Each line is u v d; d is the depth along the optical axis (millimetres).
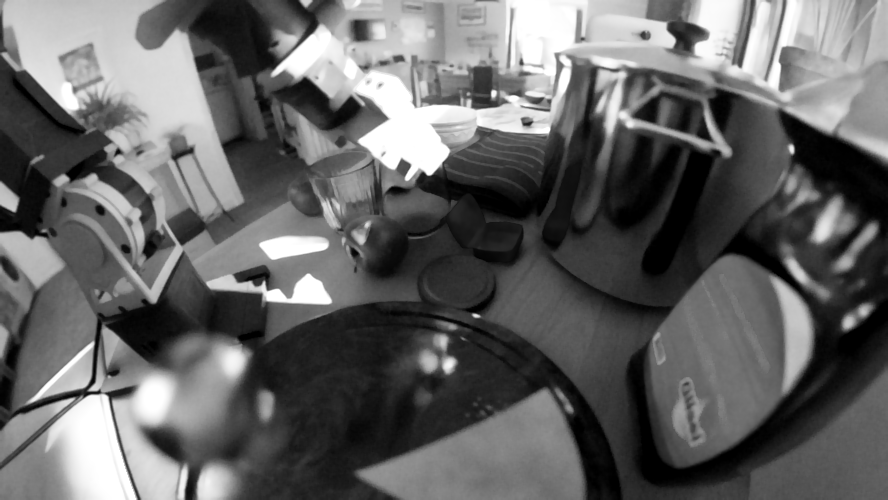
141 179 146
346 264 310
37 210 71
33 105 61
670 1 1499
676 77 126
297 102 163
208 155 1864
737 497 114
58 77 614
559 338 236
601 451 143
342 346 204
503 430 108
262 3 100
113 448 116
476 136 655
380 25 3870
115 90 990
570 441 102
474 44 5155
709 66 125
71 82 709
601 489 126
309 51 137
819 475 70
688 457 104
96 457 104
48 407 110
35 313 1021
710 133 134
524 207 365
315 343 204
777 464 107
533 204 389
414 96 4861
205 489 108
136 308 153
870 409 58
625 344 227
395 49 4471
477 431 108
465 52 5376
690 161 150
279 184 2556
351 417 162
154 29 76
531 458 98
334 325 222
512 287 283
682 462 107
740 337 93
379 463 141
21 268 1047
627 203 193
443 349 204
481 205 396
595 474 134
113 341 197
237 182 2698
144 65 1124
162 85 1309
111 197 115
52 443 88
